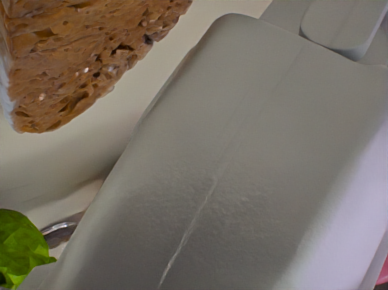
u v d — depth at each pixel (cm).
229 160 10.1
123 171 10.4
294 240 9.5
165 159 10.3
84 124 37.0
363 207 10.3
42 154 38.2
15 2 20.5
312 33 11.8
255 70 11.0
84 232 10.2
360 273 10.6
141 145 10.6
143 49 27.7
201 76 11.0
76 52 25.3
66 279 10.0
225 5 31.3
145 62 33.1
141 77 34.6
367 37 11.8
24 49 23.3
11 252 36.9
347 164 10.1
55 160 40.2
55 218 52.7
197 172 10.1
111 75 28.7
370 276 11.8
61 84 27.6
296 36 11.4
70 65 26.2
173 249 9.6
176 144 10.4
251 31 11.5
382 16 12.4
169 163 10.2
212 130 10.4
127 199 10.1
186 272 9.4
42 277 12.6
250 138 10.3
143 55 28.1
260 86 10.8
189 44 33.5
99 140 40.6
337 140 10.3
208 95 10.8
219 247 9.5
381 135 10.6
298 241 9.5
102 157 43.9
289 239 9.5
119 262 9.7
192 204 9.8
